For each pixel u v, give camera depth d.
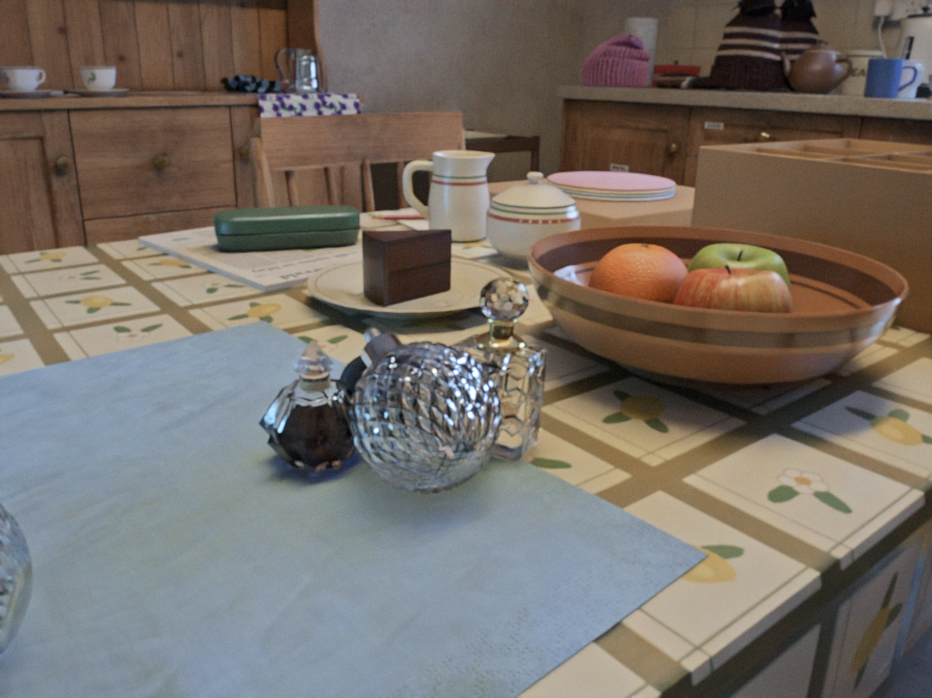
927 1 2.115
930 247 0.580
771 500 0.355
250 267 0.737
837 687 0.341
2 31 1.920
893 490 0.364
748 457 0.395
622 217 0.872
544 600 0.284
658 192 0.993
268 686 0.241
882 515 0.343
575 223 0.762
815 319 0.400
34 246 1.745
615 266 0.515
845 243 0.635
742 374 0.429
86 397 0.452
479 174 0.867
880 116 1.721
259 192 1.062
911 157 0.754
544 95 3.178
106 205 1.818
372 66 2.648
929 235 0.579
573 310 0.459
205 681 0.242
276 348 0.538
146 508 0.338
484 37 2.907
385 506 0.344
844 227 0.633
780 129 1.970
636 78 2.393
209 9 2.224
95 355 0.521
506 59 3.002
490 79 2.981
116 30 2.086
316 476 0.369
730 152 0.710
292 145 1.086
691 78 2.433
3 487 0.352
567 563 0.306
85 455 0.384
